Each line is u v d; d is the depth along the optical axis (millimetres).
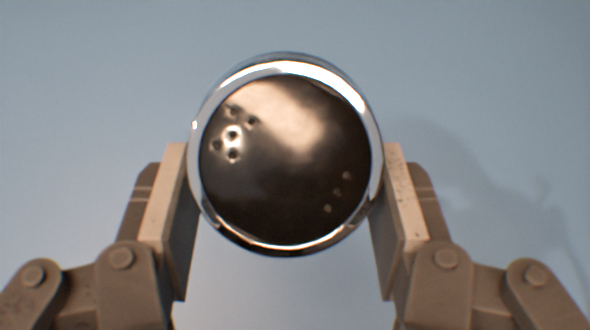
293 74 99
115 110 367
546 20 430
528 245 330
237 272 318
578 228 336
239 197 100
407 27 412
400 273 96
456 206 342
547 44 415
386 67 392
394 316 308
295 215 101
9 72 383
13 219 326
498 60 402
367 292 314
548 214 341
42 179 340
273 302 310
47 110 367
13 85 377
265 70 99
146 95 374
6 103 369
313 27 407
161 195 101
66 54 391
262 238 103
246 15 411
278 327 303
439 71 393
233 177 100
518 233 334
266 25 407
